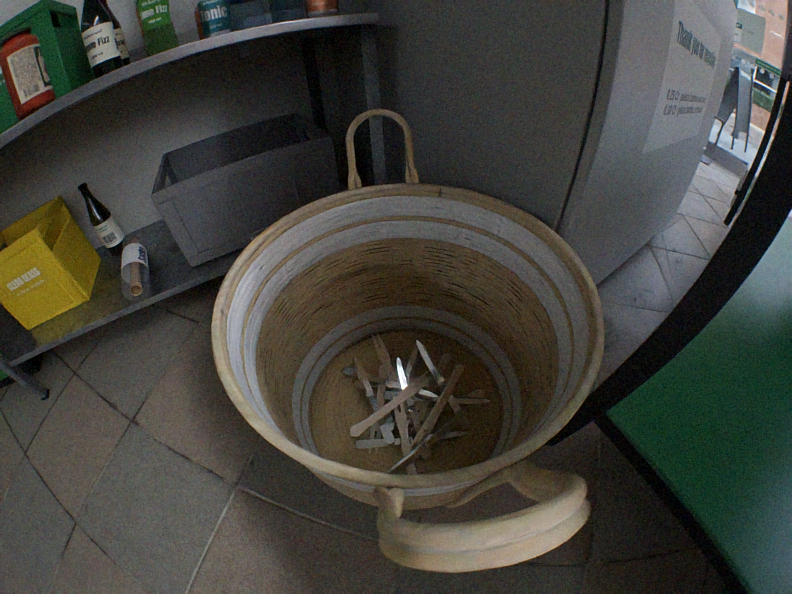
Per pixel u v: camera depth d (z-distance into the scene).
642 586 0.218
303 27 0.422
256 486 0.474
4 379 0.550
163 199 0.544
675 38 0.244
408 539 0.083
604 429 0.342
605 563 0.288
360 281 0.590
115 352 0.704
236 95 0.789
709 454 0.232
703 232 0.927
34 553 0.212
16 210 0.576
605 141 0.301
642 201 0.517
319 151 0.655
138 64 0.333
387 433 0.527
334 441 0.536
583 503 0.086
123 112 0.643
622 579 0.249
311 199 0.729
